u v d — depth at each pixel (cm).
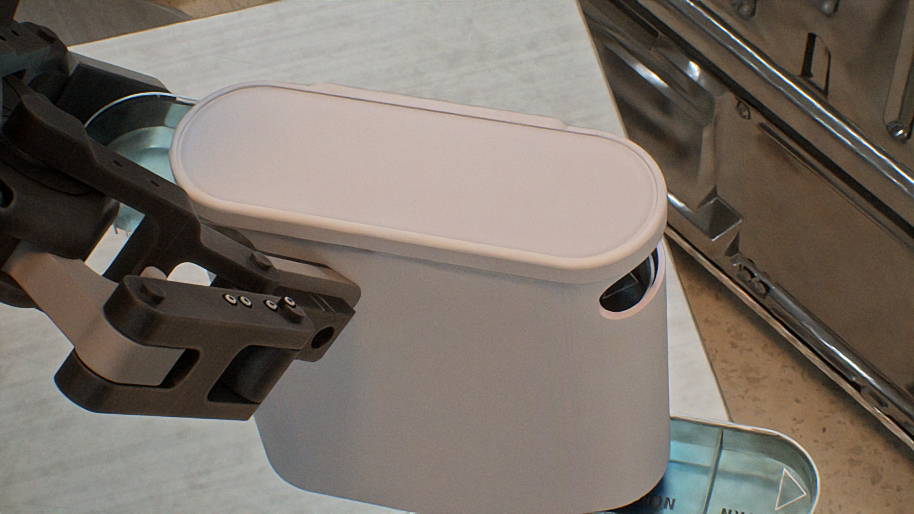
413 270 46.8
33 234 39.2
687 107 155.4
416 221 46.1
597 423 50.1
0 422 66.9
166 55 74.6
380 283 47.6
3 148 40.7
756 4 140.7
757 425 166.4
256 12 75.5
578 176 46.4
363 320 49.1
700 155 157.5
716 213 163.4
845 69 136.7
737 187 160.0
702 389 66.4
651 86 157.0
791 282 162.4
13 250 39.6
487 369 49.3
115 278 43.5
